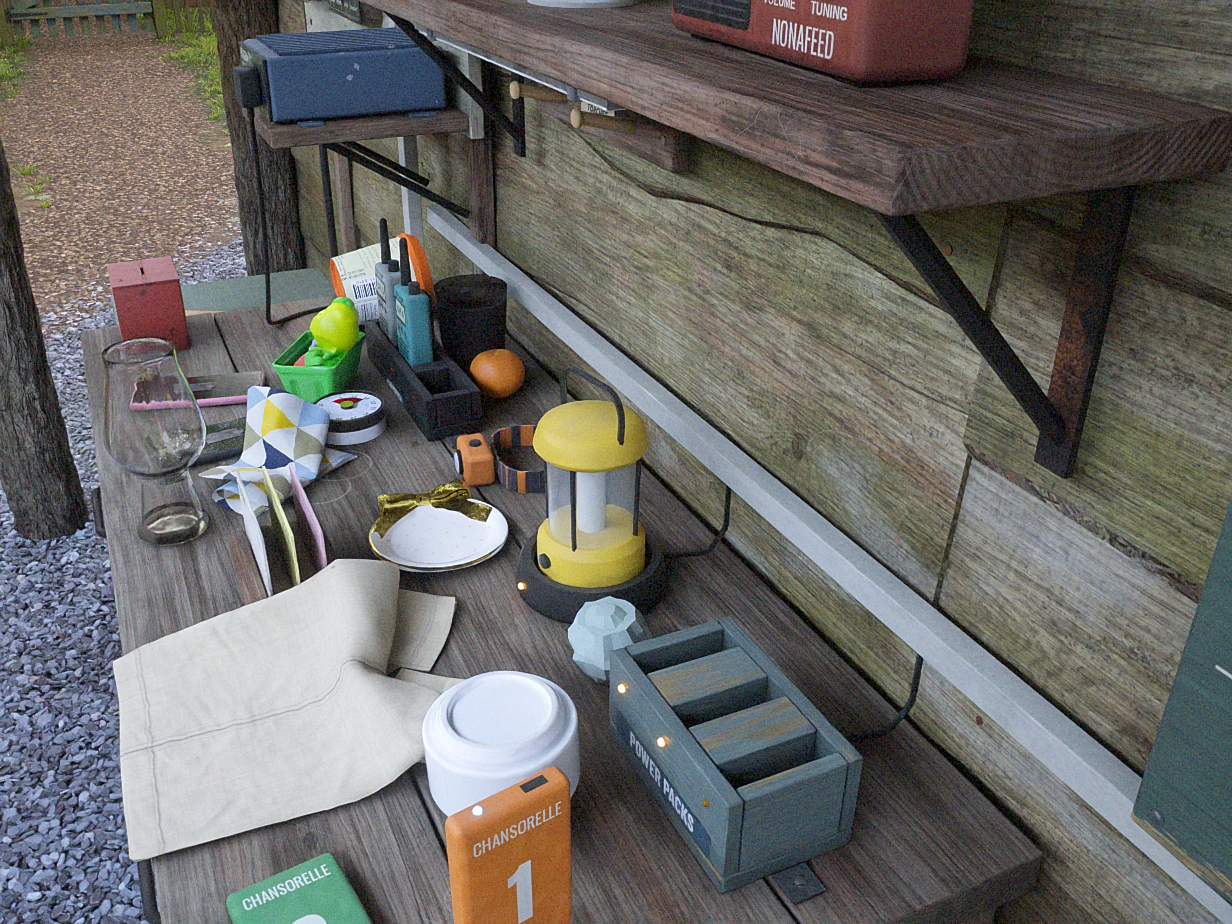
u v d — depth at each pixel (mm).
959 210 691
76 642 2207
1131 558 625
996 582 733
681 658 785
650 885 683
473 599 947
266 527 982
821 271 851
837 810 688
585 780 761
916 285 736
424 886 680
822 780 668
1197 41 525
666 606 940
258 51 1310
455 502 1068
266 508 1073
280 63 1264
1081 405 603
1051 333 646
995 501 723
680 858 702
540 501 1093
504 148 1416
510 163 1405
